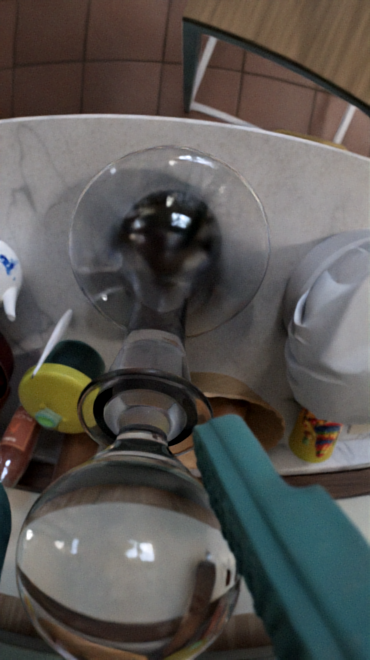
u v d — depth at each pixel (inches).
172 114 37.33
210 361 15.95
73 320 14.27
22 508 15.12
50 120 9.28
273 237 12.37
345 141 39.28
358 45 9.96
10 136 9.41
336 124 37.87
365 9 8.79
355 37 9.74
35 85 32.95
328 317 9.03
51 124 9.37
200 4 9.19
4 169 10.11
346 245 10.91
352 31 9.57
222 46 31.80
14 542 13.18
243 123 34.18
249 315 14.48
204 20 9.66
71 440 14.90
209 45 28.30
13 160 9.96
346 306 8.53
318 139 13.97
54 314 14.04
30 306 13.72
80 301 13.72
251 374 16.58
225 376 16.13
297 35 9.96
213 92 35.66
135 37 30.56
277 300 14.07
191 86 22.17
